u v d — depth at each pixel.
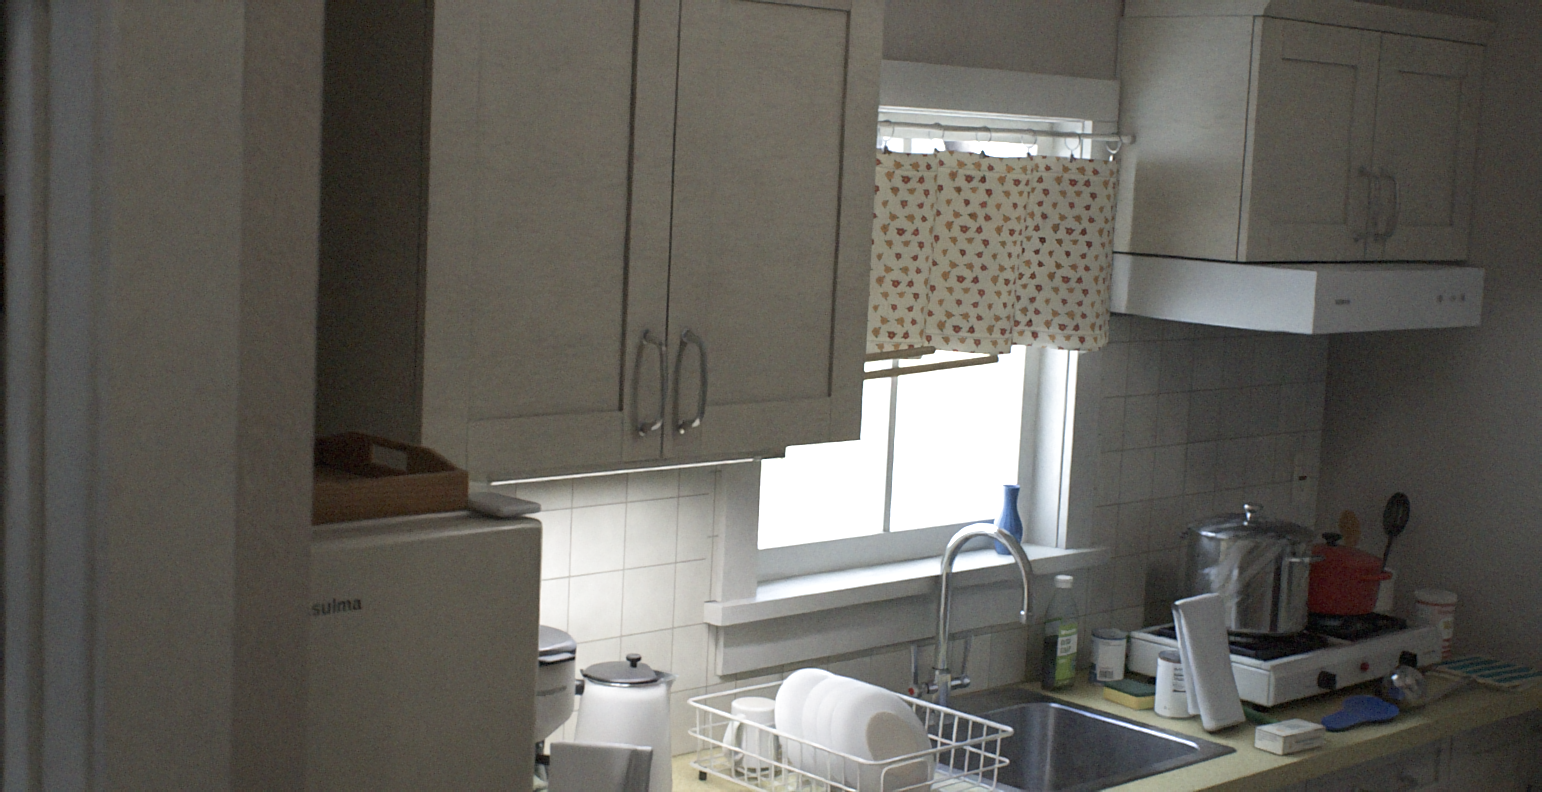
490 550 2.370
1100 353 4.079
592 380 2.856
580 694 3.113
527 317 2.770
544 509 3.216
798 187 3.076
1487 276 4.367
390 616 2.289
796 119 3.058
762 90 3.006
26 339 1.517
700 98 2.919
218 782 1.556
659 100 2.870
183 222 1.486
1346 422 4.623
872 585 3.670
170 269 1.483
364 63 2.727
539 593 2.427
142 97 1.455
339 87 2.772
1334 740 3.734
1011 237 3.759
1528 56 4.281
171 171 1.475
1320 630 4.146
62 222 1.493
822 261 3.126
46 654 1.542
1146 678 4.122
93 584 1.492
